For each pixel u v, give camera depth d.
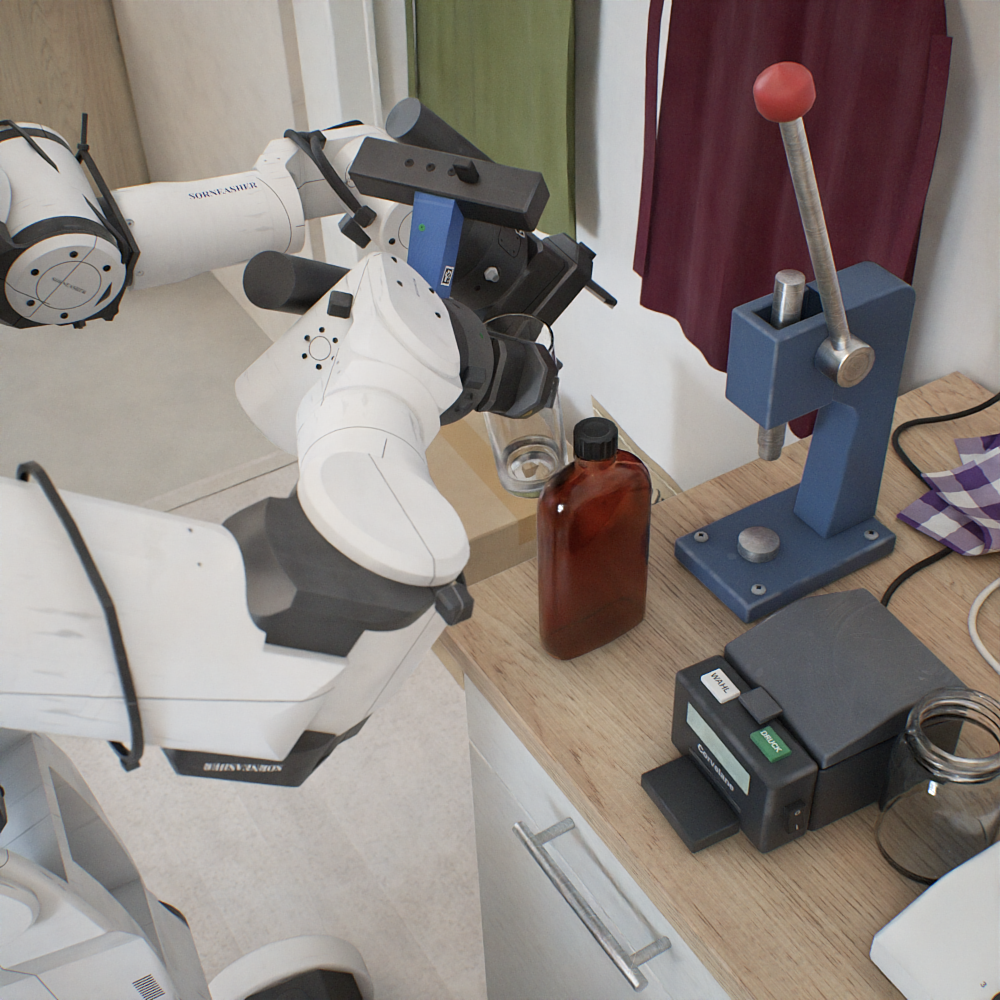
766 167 1.525
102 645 0.507
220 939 1.857
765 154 1.516
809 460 1.218
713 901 0.993
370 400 0.748
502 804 1.305
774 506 1.263
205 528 0.558
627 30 1.738
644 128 1.664
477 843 1.422
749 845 1.026
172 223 1.008
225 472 2.560
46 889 0.865
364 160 0.923
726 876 1.007
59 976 0.963
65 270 0.940
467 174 0.888
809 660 1.023
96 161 3.126
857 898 0.991
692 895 0.997
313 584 0.548
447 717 2.124
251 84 2.397
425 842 1.960
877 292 1.077
